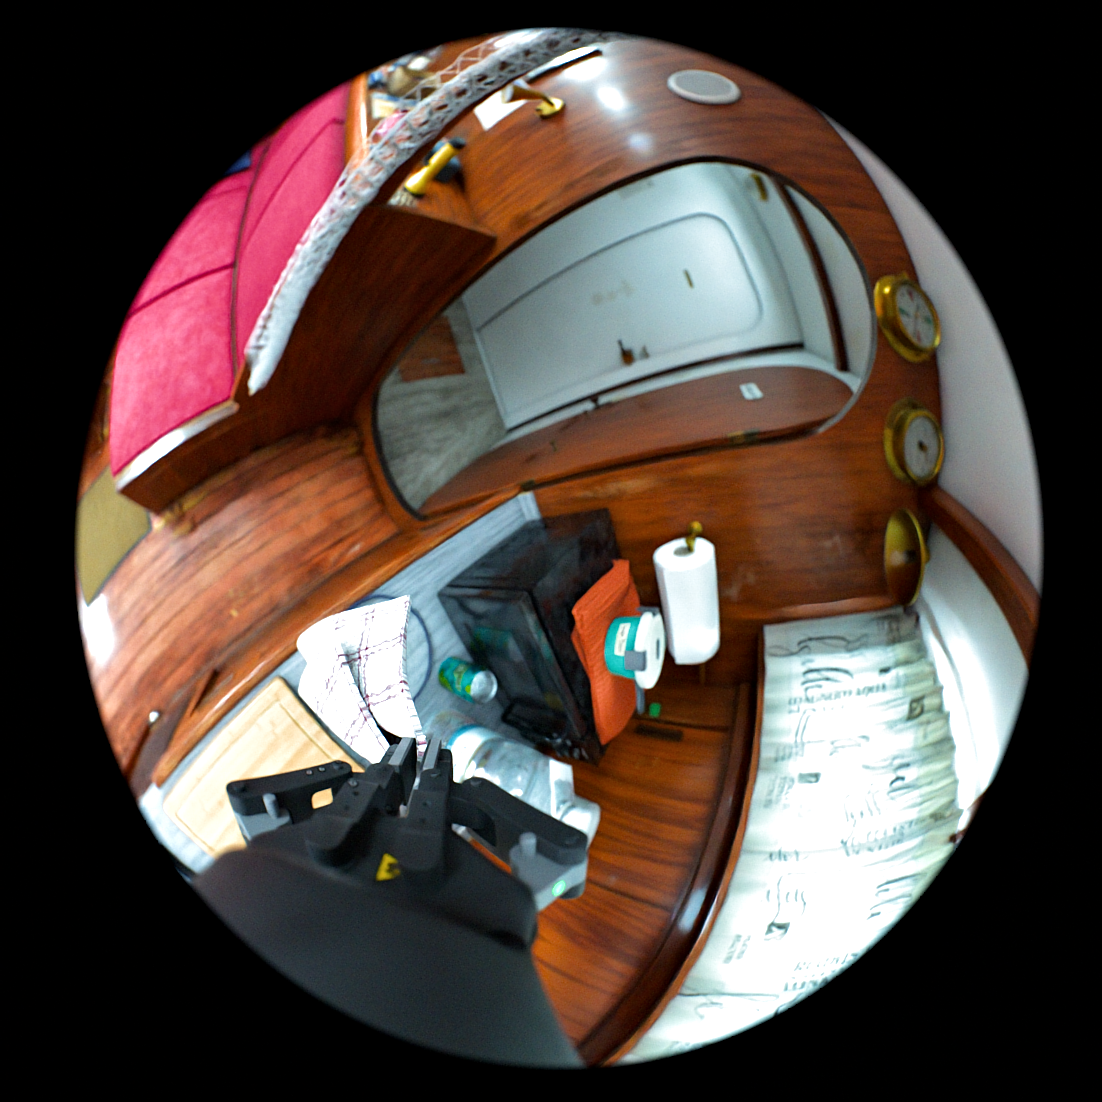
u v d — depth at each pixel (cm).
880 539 32.6
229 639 58.6
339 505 105.4
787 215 37.6
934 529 22.2
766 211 49.5
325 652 15.9
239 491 65.8
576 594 49.4
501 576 47.3
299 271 20.5
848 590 40.3
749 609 55.7
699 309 105.7
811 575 44.6
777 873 14.1
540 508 74.2
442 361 150.7
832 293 40.6
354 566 89.7
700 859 31.8
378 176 13.0
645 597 69.6
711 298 99.5
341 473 105.8
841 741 22.2
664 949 17.1
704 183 60.9
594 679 45.8
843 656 33.3
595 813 47.0
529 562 49.0
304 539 91.5
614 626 48.4
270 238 17.7
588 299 129.7
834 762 22.0
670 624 55.3
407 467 134.9
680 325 114.9
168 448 22.3
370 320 52.8
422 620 50.4
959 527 12.4
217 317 24.7
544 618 42.1
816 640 39.2
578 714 48.4
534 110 17.6
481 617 45.6
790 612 50.2
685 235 86.4
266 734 22.0
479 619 46.3
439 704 51.0
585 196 31.7
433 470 148.1
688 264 95.1
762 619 54.7
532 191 34.1
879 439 26.9
